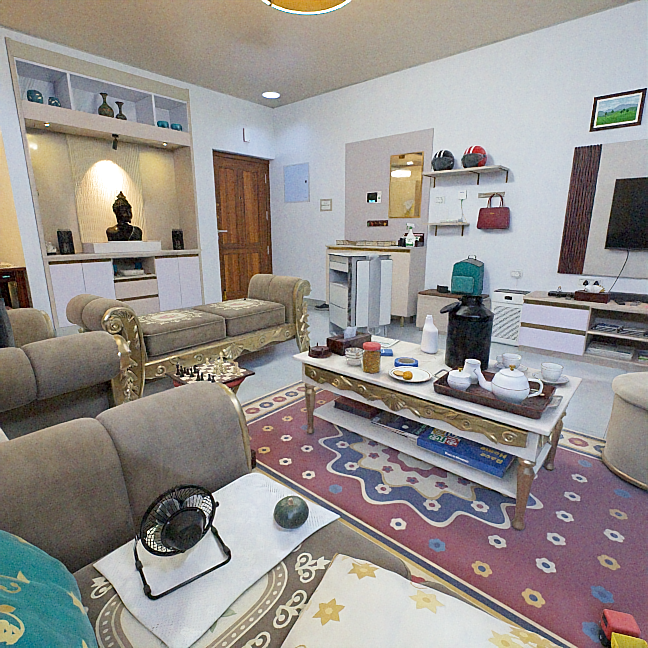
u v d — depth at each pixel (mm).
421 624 505
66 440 790
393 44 3689
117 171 4558
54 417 1588
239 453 1050
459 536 1427
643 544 1390
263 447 2010
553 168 3510
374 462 1880
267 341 3164
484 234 4003
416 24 3328
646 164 3080
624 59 3071
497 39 3593
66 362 1445
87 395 1677
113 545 812
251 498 902
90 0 2974
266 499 898
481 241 4035
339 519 1511
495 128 3760
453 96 3960
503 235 3886
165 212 5071
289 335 3352
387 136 4495
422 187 4329
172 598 655
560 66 3344
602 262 3379
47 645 438
